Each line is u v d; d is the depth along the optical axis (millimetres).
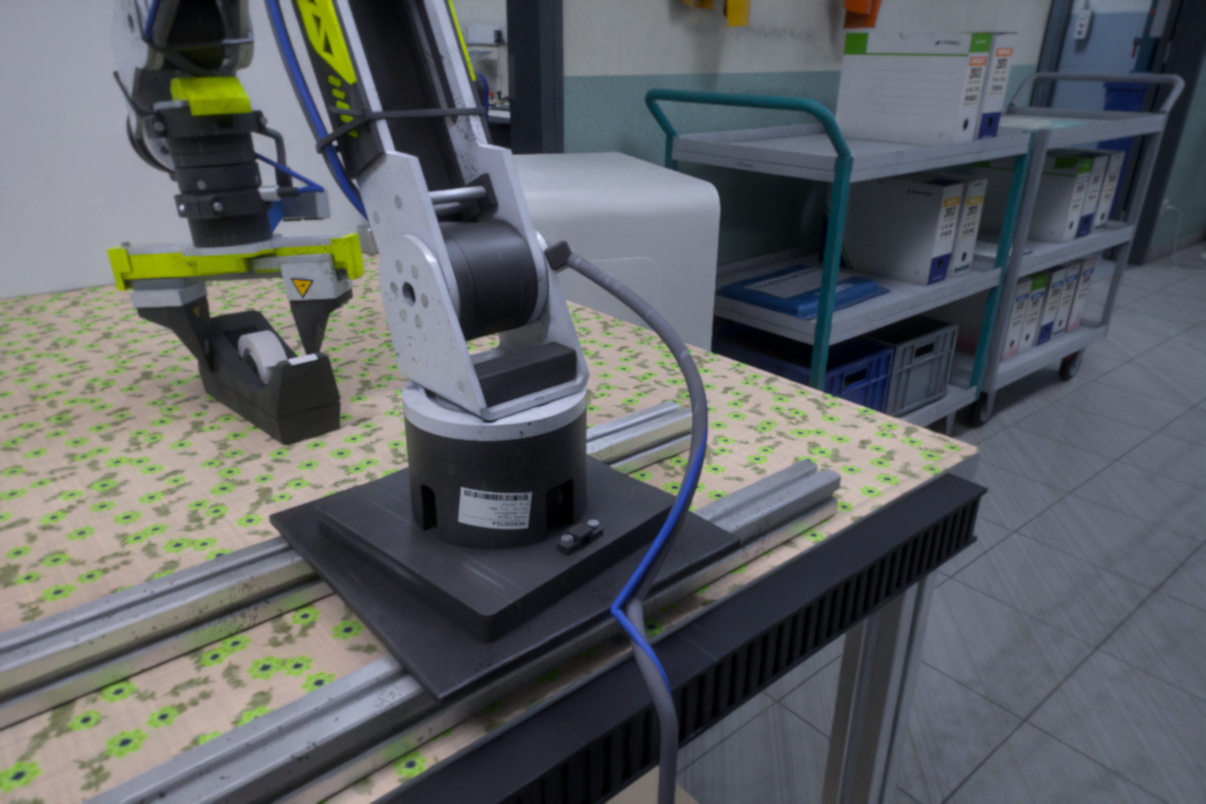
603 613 397
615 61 1908
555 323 429
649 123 2029
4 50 898
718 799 1325
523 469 401
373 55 430
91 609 403
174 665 412
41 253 972
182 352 814
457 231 403
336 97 405
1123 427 2644
